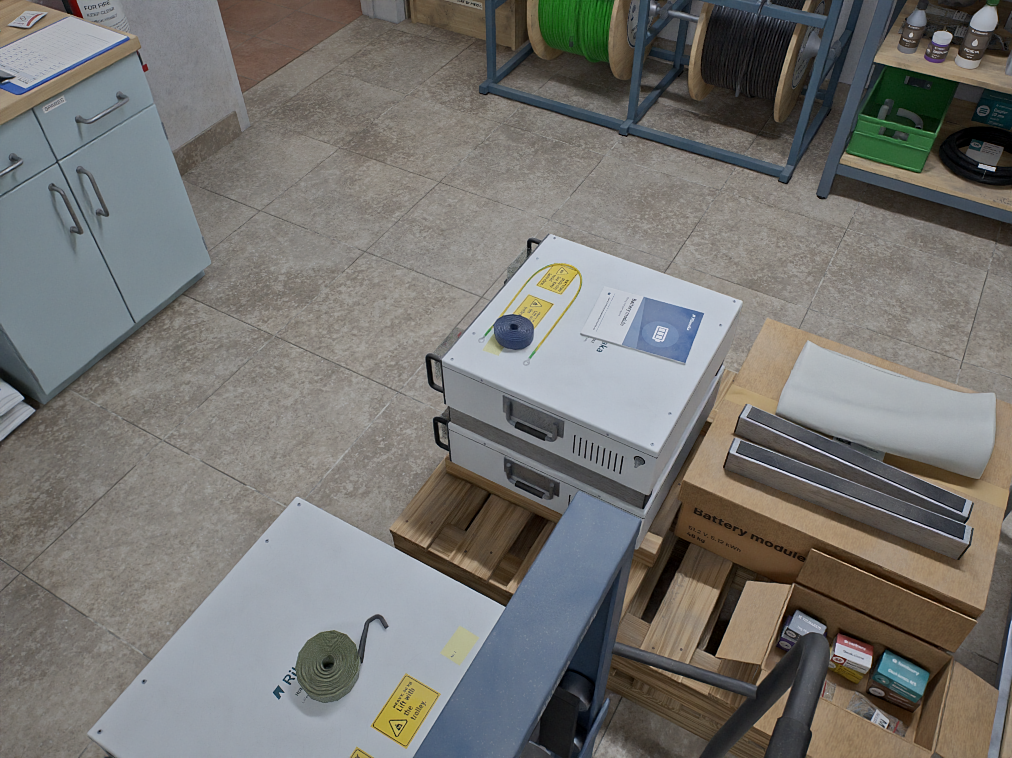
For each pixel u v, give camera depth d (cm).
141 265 233.3
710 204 289.2
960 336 245.4
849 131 270.6
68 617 186.6
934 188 268.4
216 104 304.8
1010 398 229.2
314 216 285.2
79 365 227.2
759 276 263.6
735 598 189.2
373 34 375.3
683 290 170.1
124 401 229.4
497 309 166.4
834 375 175.9
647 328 161.8
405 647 119.8
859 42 313.2
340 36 374.1
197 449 218.2
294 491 209.2
